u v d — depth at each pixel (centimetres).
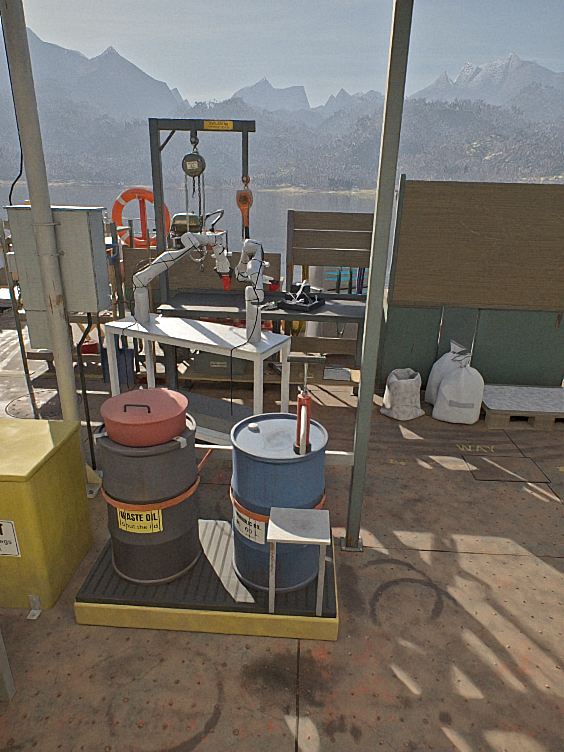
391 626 195.9
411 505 272.5
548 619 201.2
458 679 175.0
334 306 370.0
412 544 242.1
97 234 244.5
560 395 393.1
